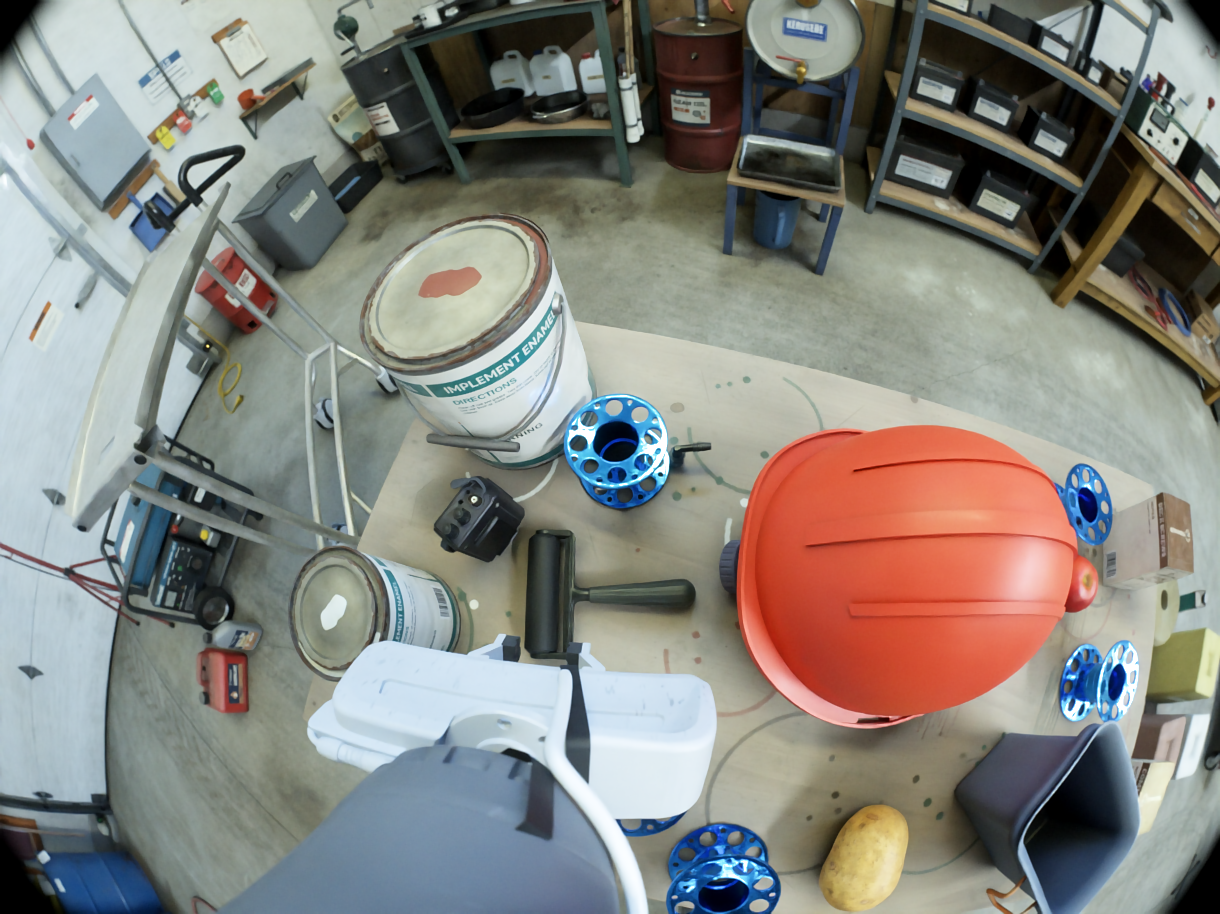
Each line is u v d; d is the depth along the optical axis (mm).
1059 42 441
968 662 163
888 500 202
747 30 870
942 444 207
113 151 716
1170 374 956
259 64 1266
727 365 452
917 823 239
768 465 304
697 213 1601
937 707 192
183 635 1180
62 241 664
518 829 87
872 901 172
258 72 1294
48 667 683
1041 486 169
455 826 81
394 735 155
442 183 2014
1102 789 120
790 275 1411
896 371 1209
